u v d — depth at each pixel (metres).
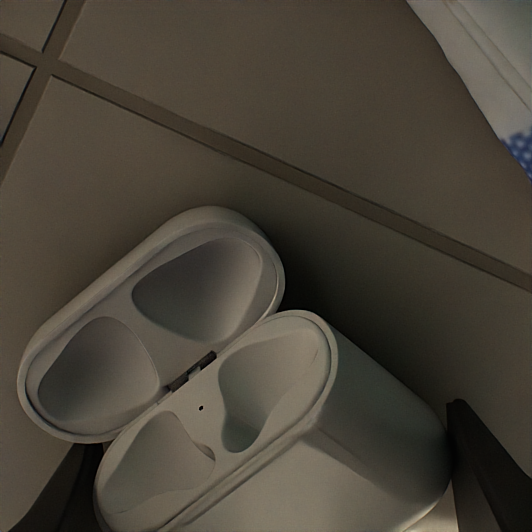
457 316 0.219
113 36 0.200
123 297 0.200
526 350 0.222
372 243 0.214
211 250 0.207
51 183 0.208
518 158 0.198
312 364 0.191
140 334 0.203
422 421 0.205
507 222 0.214
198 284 0.209
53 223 0.210
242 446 0.198
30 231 0.211
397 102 0.206
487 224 0.214
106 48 0.201
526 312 0.219
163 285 0.207
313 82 0.204
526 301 0.219
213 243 0.206
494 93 0.196
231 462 0.191
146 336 0.203
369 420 0.195
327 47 0.202
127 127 0.205
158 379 0.207
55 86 0.203
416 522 0.232
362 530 0.207
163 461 0.206
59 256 0.212
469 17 0.184
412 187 0.211
